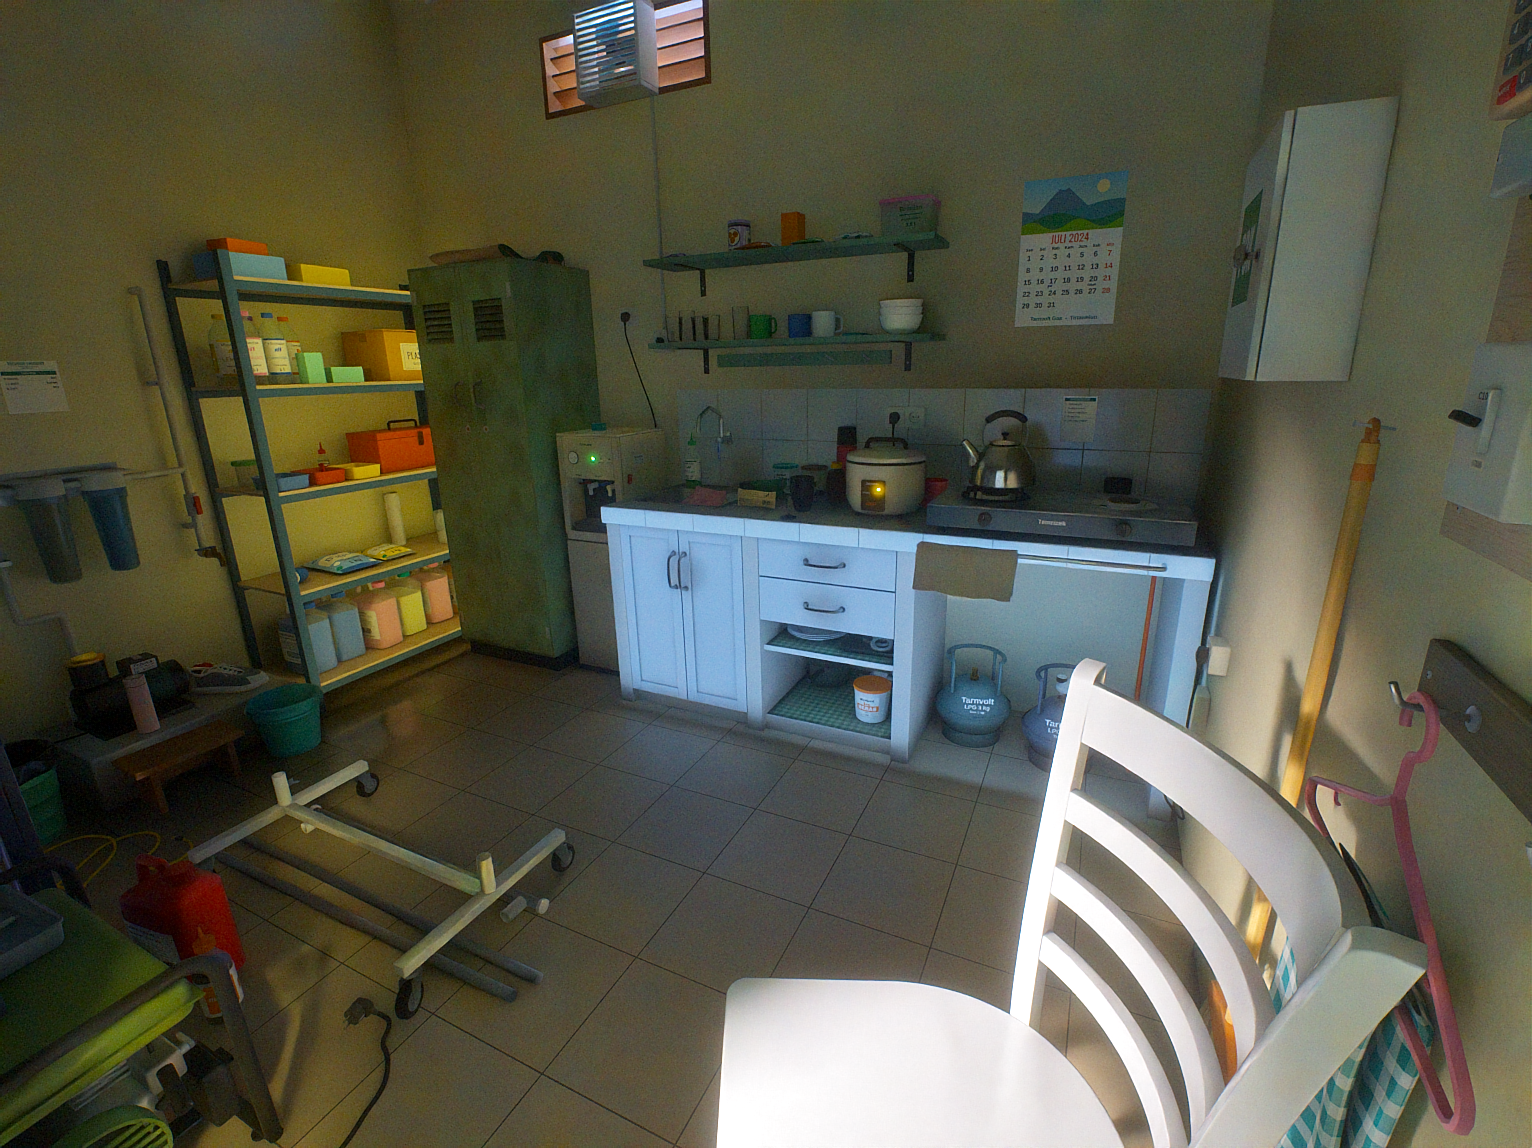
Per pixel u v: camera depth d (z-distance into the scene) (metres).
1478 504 0.482
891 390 2.500
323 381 2.639
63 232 2.140
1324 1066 0.441
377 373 2.888
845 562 2.184
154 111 2.311
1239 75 1.865
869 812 2.037
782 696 2.638
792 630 2.466
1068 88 2.042
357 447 2.914
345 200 2.939
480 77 2.908
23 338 2.085
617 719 2.609
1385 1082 0.544
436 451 2.964
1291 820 0.576
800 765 2.286
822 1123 0.760
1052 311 2.218
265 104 2.617
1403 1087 0.528
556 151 2.844
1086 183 2.086
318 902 1.680
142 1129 1.000
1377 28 0.969
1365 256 0.912
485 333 2.679
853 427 2.521
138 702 2.151
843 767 2.270
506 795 2.147
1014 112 2.118
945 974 1.483
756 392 2.731
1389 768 0.707
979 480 2.045
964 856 1.844
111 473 2.220
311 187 2.807
